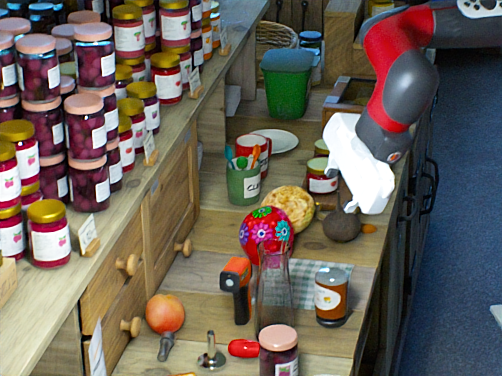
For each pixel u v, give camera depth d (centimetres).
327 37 372.2
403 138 220.8
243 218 303.2
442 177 464.0
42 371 236.3
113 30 284.9
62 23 284.0
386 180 223.0
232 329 260.3
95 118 234.0
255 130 349.0
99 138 236.1
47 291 217.7
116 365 249.4
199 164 326.4
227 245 291.6
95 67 237.1
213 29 319.2
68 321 230.0
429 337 370.5
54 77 233.3
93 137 235.1
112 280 241.6
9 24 240.4
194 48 301.6
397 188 316.8
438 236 424.5
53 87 233.8
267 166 328.6
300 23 521.1
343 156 231.4
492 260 409.8
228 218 303.3
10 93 235.9
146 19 291.1
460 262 408.9
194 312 266.3
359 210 302.5
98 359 216.1
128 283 252.5
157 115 272.8
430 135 399.2
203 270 281.7
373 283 277.4
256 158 308.7
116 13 282.1
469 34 228.6
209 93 298.8
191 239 294.4
